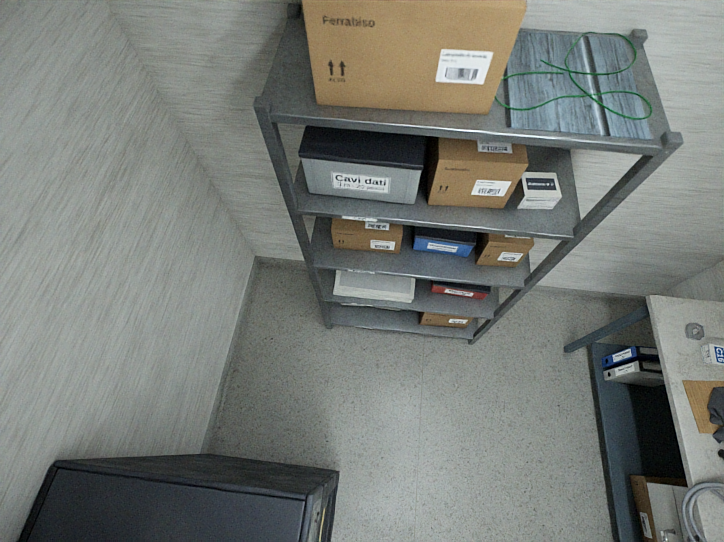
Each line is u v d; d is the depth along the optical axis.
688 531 1.317
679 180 1.529
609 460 2.023
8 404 0.959
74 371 1.159
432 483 2.126
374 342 2.479
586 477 2.143
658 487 1.544
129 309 1.383
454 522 2.046
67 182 1.064
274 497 1.047
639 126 0.872
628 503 1.934
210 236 1.952
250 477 1.252
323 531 1.511
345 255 1.651
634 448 2.046
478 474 2.147
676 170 1.483
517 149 1.079
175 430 1.804
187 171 1.672
